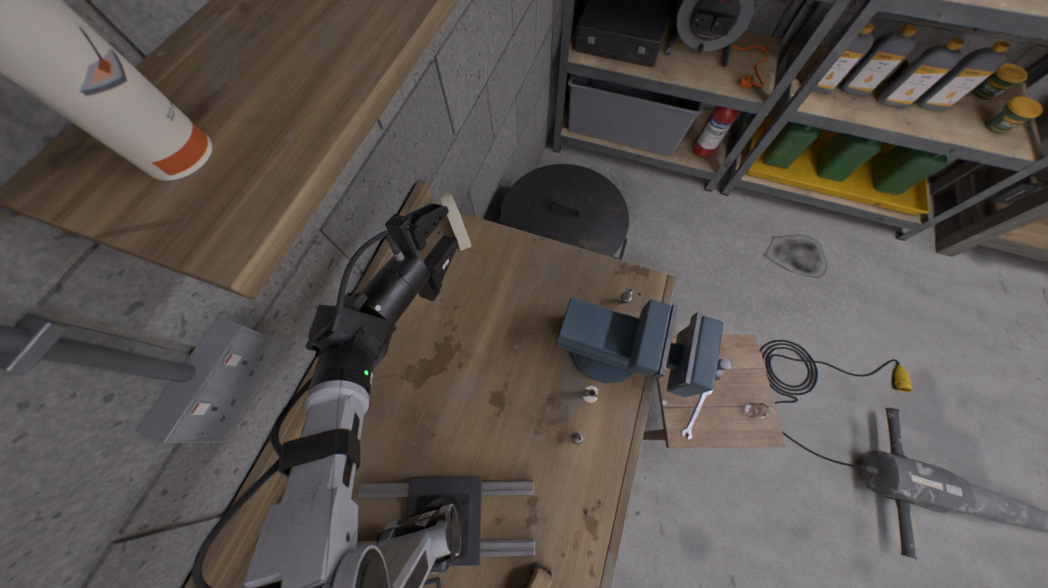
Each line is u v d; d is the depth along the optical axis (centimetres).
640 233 187.1
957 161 184.7
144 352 40.0
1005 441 145.5
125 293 36.6
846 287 172.9
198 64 31.8
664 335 59.5
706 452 146.3
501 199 156.7
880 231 184.4
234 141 28.2
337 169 28.8
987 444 145.3
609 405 71.0
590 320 66.3
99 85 20.9
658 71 155.5
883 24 148.3
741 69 154.8
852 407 151.8
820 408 151.9
